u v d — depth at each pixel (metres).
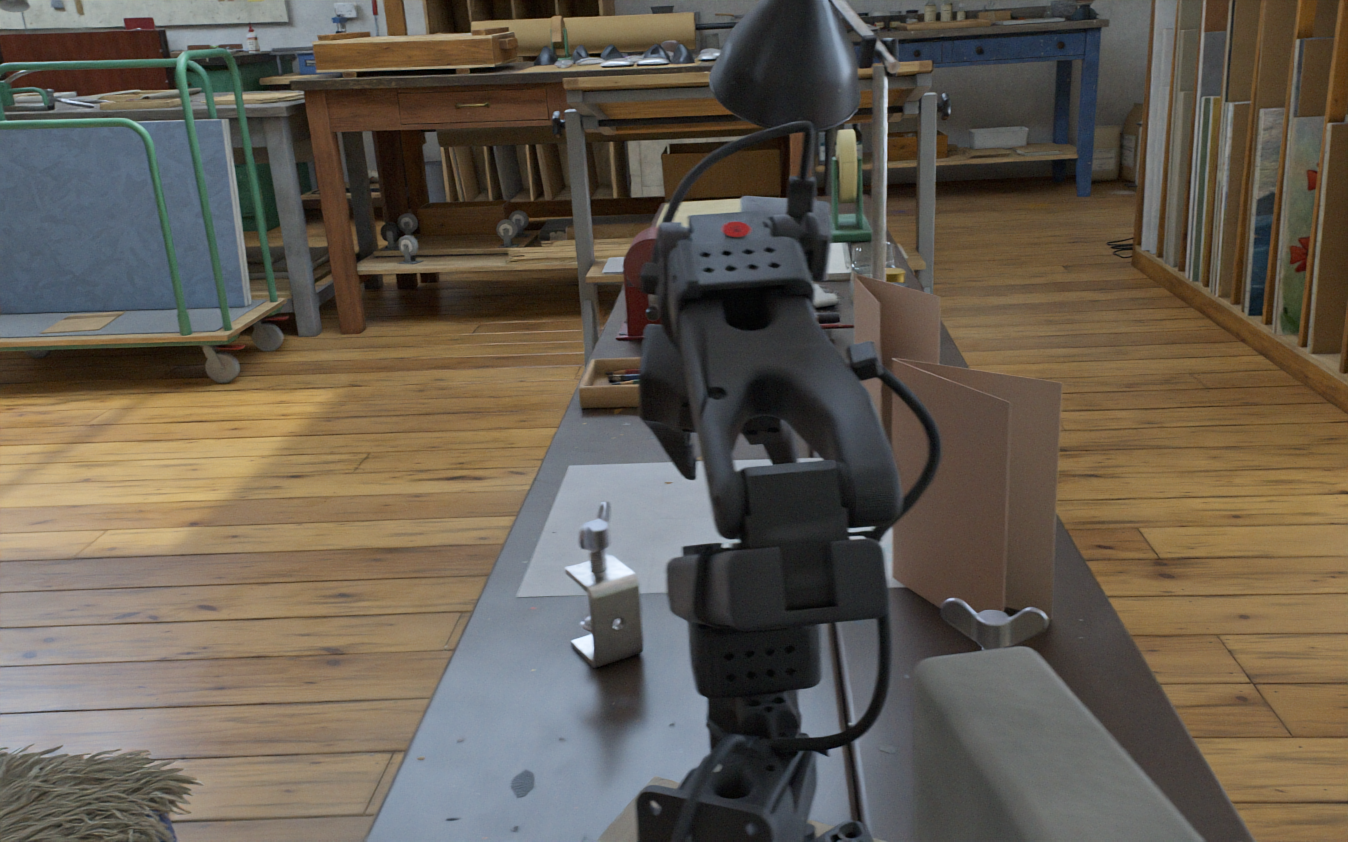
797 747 0.463
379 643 2.249
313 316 4.413
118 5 7.039
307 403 3.674
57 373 4.110
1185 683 2.009
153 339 3.817
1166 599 2.279
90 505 2.971
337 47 4.155
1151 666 2.060
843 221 1.990
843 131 1.909
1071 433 3.133
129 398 3.803
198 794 1.844
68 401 3.800
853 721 0.646
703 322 0.444
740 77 1.224
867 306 0.935
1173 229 4.440
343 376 3.935
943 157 6.664
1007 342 3.964
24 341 3.833
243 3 7.010
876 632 0.733
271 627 2.331
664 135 5.134
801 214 0.561
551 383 3.761
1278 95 3.665
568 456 1.045
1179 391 3.413
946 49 6.364
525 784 0.606
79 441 3.430
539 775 0.613
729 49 1.237
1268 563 2.402
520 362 4.003
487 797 0.599
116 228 4.100
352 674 2.149
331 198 4.297
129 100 4.336
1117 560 2.443
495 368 3.954
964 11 6.813
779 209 0.570
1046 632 0.726
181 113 4.175
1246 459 2.916
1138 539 2.525
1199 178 4.152
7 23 7.092
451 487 2.968
